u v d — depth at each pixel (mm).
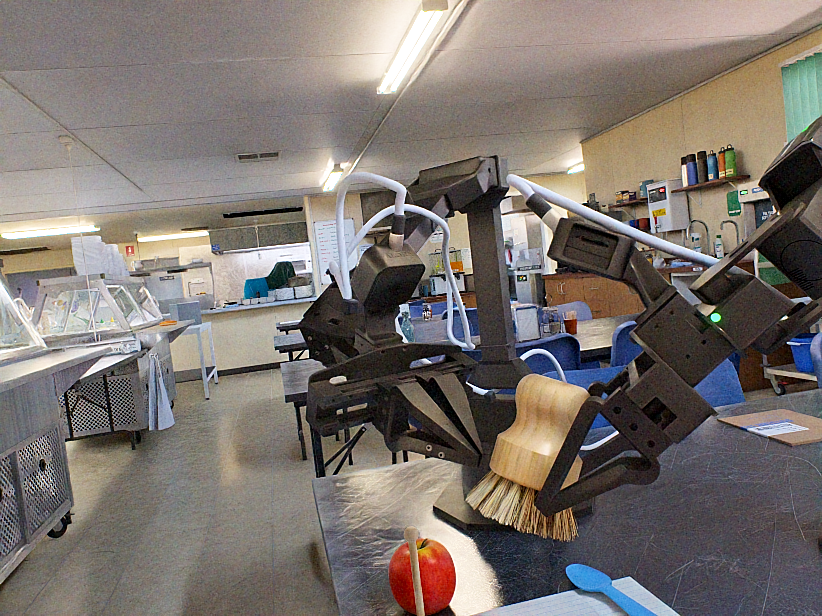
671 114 5649
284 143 5601
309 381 477
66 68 3323
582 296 6365
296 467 3846
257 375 8428
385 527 820
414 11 3132
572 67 4371
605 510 791
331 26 3194
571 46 3933
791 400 1201
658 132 5861
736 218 5037
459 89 4578
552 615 571
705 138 5265
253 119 4717
